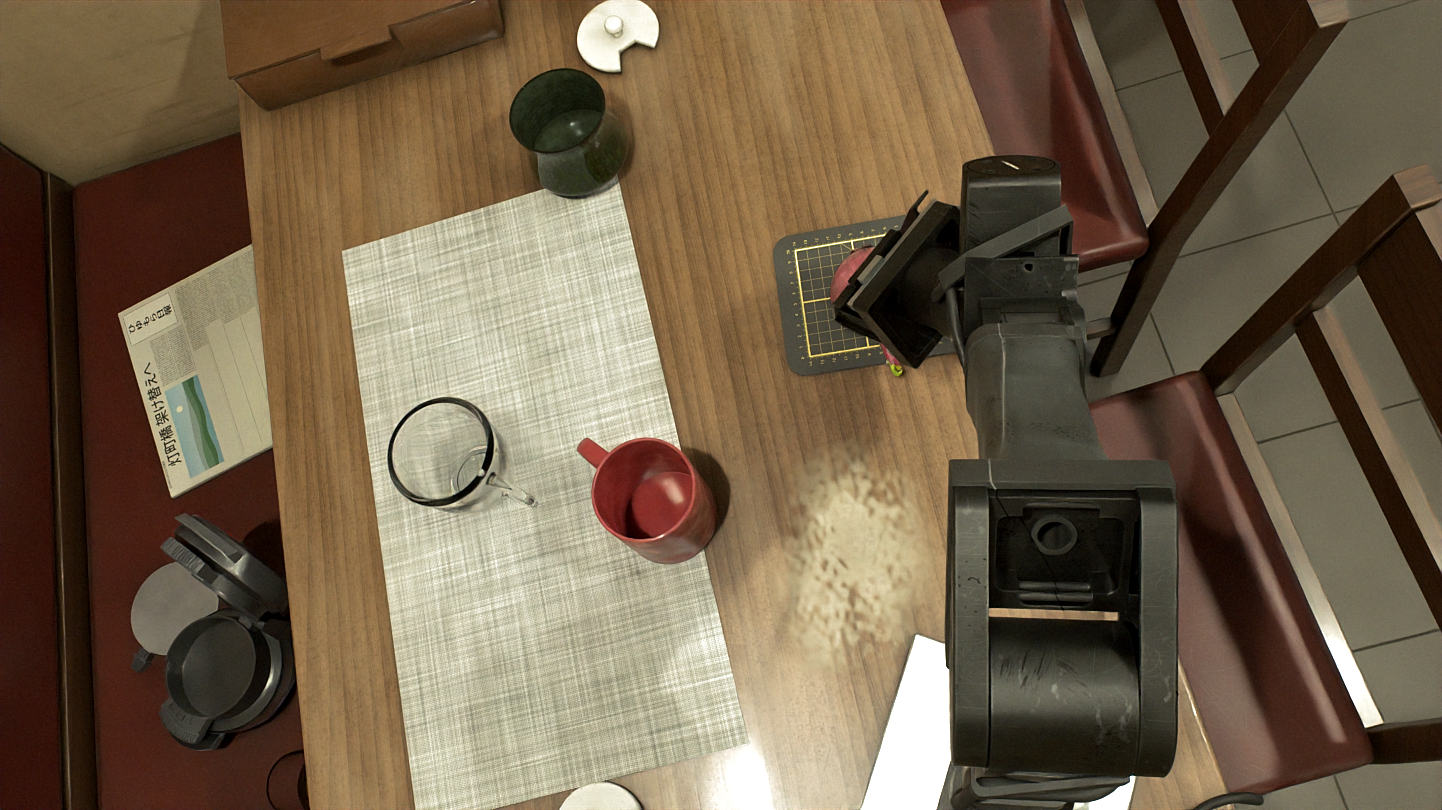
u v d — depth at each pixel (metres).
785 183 0.995
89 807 1.240
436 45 1.084
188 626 1.197
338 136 1.095
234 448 1.335
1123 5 1.795
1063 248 0.705
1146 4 1.788
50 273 1.430
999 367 0.574
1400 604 1.466
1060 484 0.446
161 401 1.372
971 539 0.442
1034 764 0.448
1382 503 0.961
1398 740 1.003
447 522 0.952
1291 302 0.989
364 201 1.067
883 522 0.890
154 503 1.340
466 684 0.908
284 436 1.006
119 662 1.286
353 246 1.054
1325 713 1.046
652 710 0.876
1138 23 1.781
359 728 0.914
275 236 1.072
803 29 1.039
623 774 0.865
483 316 1.005
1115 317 1.450
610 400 0.960
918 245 0.777
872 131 0.995
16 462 1.275
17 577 1.228
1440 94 1.661
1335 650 1.099
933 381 0.918
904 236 0.793
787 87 1.024
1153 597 0.430
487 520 0.947
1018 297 0.652
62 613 1.284
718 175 1.009
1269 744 1.046
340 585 0.954
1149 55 1.761
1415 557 0.936
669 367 0.962
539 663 0.902
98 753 1.259
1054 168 0.677
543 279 1.006
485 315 1.005
